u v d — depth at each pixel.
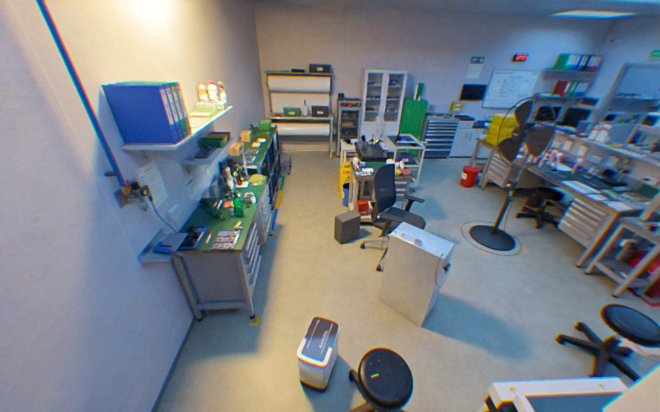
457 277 2.821
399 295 2.316
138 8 1.591
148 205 1.663
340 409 1.743
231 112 3.381
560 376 1.968
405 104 5.448
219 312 2.356
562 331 2.296
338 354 2.060
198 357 2.007
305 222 3.643
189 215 2.207
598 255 2.783
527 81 5.819
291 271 2.823
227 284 2.117
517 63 5.616
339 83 5.555
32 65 0.984
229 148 3.131
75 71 1.091
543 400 1.045
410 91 5.752
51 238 1.047
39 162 1.005
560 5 4.161
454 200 4.338
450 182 4.956
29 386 0.960
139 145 1.455
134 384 1.514
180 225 2.057
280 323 2.279
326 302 2.486
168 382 1.850
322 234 3.414
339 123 5.492
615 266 2.734
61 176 1.092
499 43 5.386
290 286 2.642
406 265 2.124
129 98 1.340
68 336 1.114
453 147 5.993
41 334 1.004
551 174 3.377
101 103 1.303
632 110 6.383
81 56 1.194
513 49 5.466
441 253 1.887
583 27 5.349
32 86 0.983
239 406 1.740
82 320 1.181
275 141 5.178
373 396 1.385
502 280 2.803
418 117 5.614
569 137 3.791
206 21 2.616
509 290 2.685
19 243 0.933
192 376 1.890
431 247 1.968
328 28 5.024
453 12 5.038
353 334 2.211
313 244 3.231
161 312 1.788
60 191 1.087
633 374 1.908
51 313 1.043
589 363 2.060
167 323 1.859
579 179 3.277
